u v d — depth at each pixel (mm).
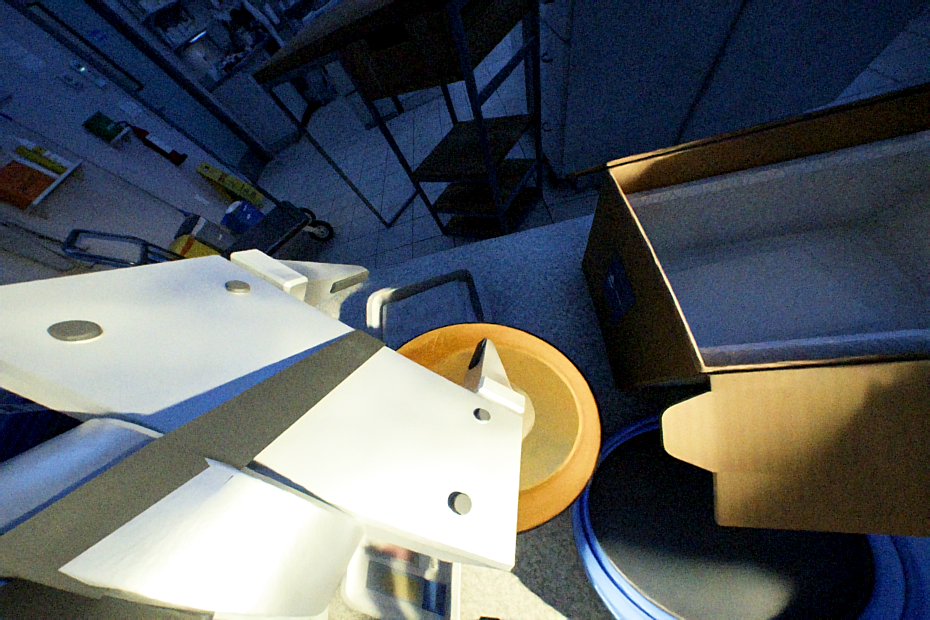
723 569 128
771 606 118
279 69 775
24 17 1492
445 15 491
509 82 2009
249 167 3113
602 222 154
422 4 486
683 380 116
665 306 101
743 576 124
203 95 2580
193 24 2448
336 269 117
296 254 2032
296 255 2025
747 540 129
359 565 195
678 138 1034
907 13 666
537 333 224
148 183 2033
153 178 2071
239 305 64
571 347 209
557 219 1283
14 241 1290
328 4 1673
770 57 769
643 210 146
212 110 2713
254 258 83
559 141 1044
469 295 251
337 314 320
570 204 1292
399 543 61
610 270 157
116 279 51
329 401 59
